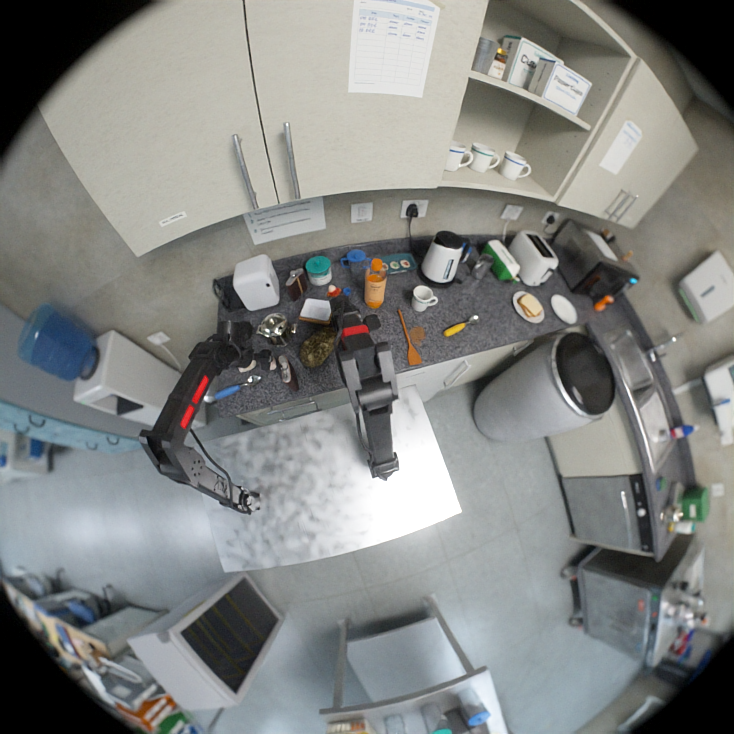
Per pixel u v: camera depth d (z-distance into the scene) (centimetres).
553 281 114.7
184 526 122.1
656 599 42.4
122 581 85.3
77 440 76.1
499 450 165.9
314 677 85.4
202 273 81.2
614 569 86.7
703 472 61.9
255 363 79.9
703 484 60.2
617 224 99.7
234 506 48.5
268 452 68.4
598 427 114.2
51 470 99.6
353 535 61.6
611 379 88.0
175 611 62.9
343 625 106.6
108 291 60.3
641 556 78.4
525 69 26.4
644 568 67.4
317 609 113.0
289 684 78.6
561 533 141.3
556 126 41.4
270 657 89.0
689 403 77.0
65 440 68.9
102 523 102.0
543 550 136.1
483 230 108.3
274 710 60.3
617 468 99.6
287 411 104.3
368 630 109.1
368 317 72.8
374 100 27.3
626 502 89.8
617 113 22.6
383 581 125.8
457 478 156.5
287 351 84.6
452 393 179.9
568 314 105.5
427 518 65.1
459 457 162.2
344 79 22.2
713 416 53.9
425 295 94.2
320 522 62.2
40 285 32.3
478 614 116.0
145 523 115.0
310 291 95.4
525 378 108.3
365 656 84.2
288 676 82.6
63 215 24.3
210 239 69.3
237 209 40.5
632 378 113.8
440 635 92.6
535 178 61.6
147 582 93.7
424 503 66.8
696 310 61.2
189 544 117.4
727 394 44.0
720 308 44.9
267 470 66.3
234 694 31.5
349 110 28.4
